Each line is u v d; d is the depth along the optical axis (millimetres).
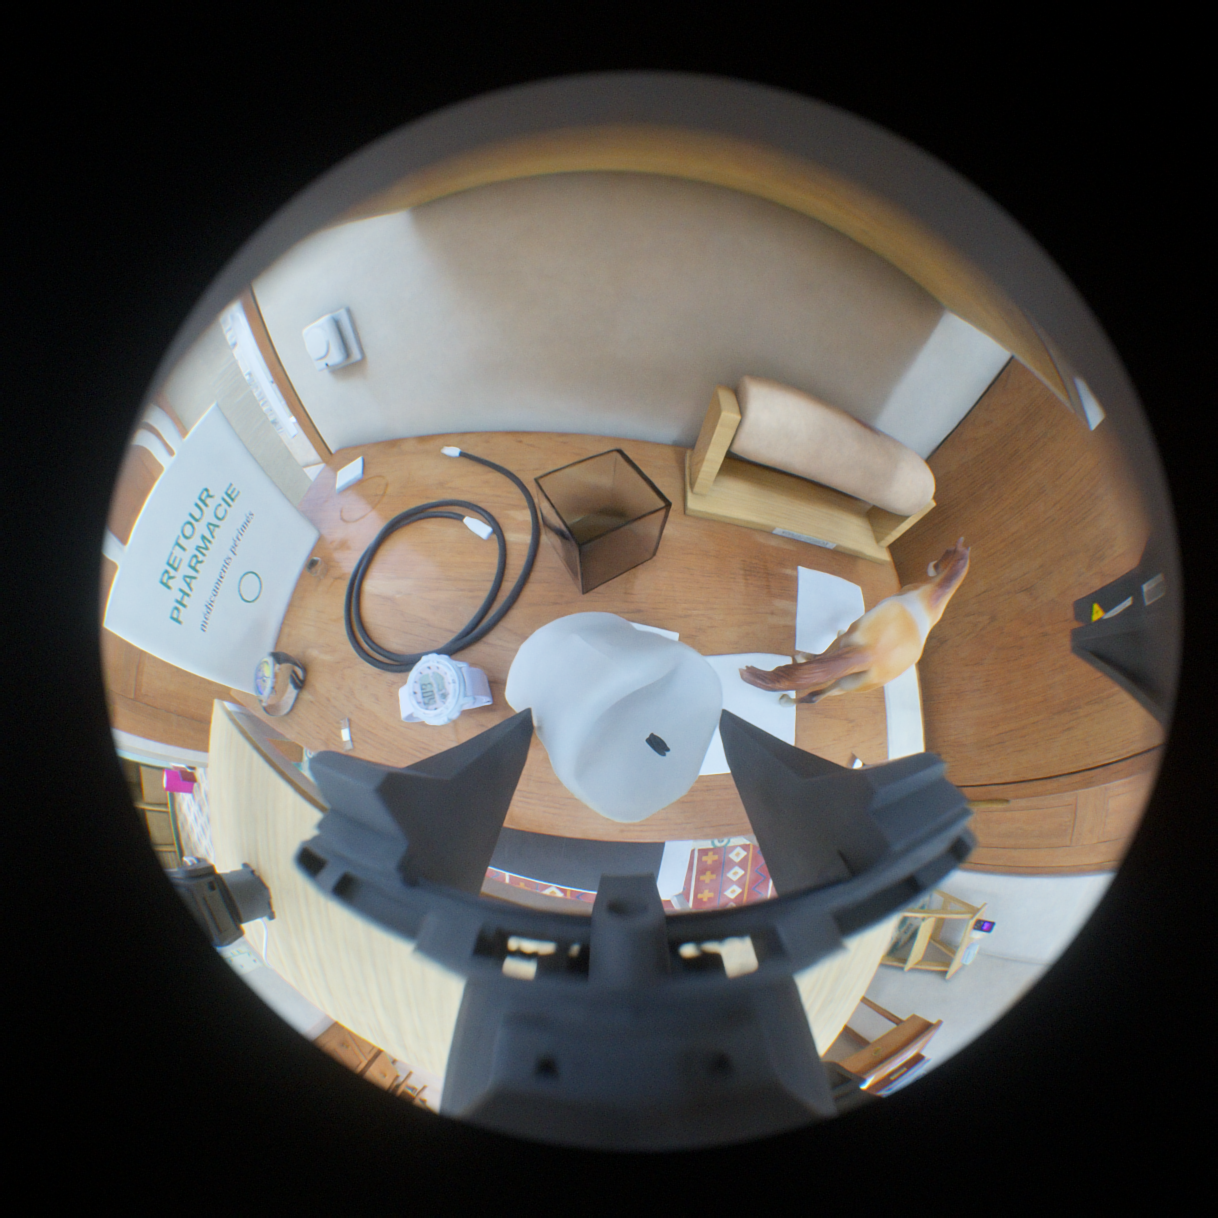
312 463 1294
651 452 352
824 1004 90
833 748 241
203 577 75
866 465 222
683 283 174
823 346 206
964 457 218
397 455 310
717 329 217
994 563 194
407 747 193
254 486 124
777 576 304
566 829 192
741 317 200
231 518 102
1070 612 88
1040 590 129
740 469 343
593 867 628
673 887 699
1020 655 152
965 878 582
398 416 294
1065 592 95
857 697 264
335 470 291
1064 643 94
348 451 308
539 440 339
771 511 322
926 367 173
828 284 139
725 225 110
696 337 229
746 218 98
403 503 281
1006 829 515
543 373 274
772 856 71
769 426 213
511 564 269
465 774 67
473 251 120
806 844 58
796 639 278
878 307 139
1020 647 153
